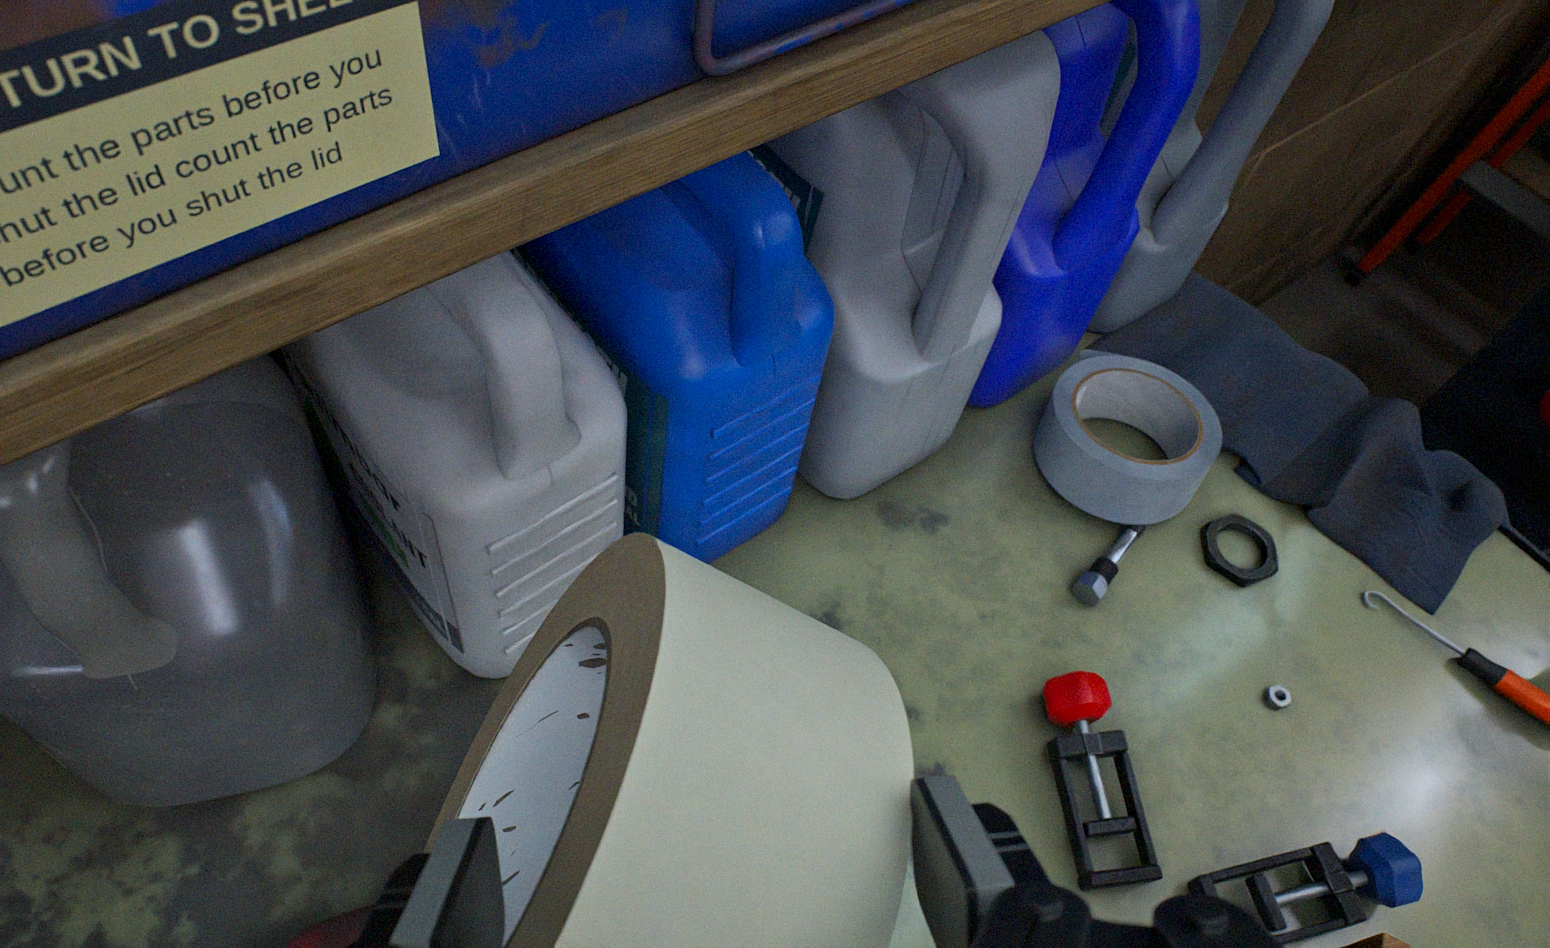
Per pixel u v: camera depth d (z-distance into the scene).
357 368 0.457
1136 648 0.655
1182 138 0.750
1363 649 0.674
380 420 0.453
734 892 0.157
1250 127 0.665
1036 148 0.498
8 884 0.508
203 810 0.538
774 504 0.646
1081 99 0.626
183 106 0.175
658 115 0.245
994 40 0.304
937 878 0.159
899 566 0.668
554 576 0.538
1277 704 0.637
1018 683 0.632
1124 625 0.663
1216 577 0.691
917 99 0.477
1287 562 0.704
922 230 0.602
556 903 0.154
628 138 0.241
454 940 0.144
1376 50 1.524
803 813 0.166
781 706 0.175
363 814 0.546
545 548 0.508
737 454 0.561
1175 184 0.711
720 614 0.184
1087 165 0.663
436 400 0.447
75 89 0.162
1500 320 2.312
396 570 0.577
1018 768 0.603
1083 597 0.664
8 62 0.153
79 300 0.187
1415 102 1.870
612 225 0.512
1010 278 0.648
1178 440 0.720
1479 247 2.446
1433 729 0.647
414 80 0.200
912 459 0.695
